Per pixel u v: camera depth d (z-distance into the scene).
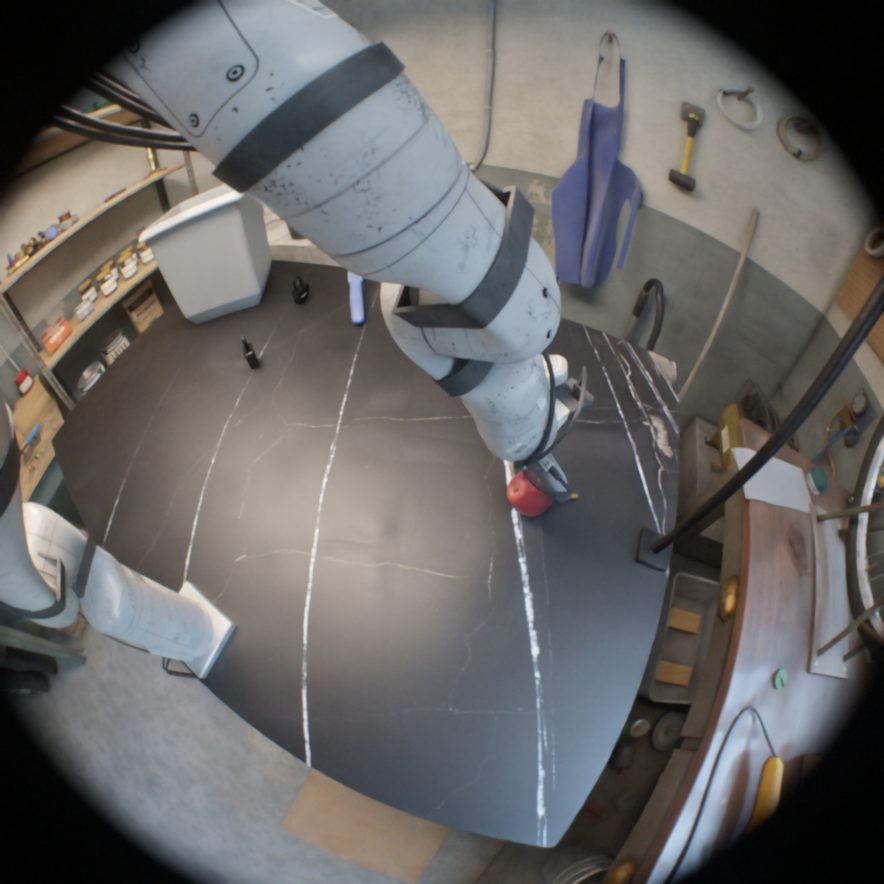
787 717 0.201
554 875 0.329
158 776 0.581
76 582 0.163
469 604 0.440
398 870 0.496
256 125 0.051
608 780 0.604
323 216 0.090
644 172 0.811
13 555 0.074
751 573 0.386
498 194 0.137
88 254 0.820
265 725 0.321
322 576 0.461
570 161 0.929
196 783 0.625
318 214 0.089
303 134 0.058
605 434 0.604
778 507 0.451
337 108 0.055
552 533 0.497
